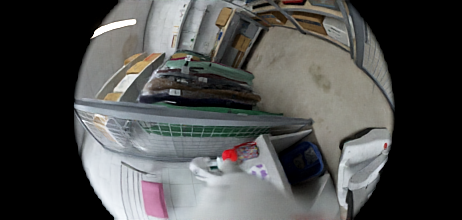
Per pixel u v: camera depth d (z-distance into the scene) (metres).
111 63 0.466
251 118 0.435
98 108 0.097
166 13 0.938
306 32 0.745
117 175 0.239
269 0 0.487
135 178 0.356
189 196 0.500
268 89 1.560
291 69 1.142
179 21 1.238
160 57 1.123
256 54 1.887
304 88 0.978
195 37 1.540
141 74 0.697
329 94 0.683
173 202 0.403
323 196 0.274
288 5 0.454
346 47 0.320
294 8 0.416
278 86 1.367
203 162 0.133
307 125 0.922
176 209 0.369
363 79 0.267
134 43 0.876
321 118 0.768
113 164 0.265
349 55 0.358
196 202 0.485
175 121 0.292
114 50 0.411
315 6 0.222
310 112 0.900
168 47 1.619
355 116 0.396
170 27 1.262
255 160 0.429
